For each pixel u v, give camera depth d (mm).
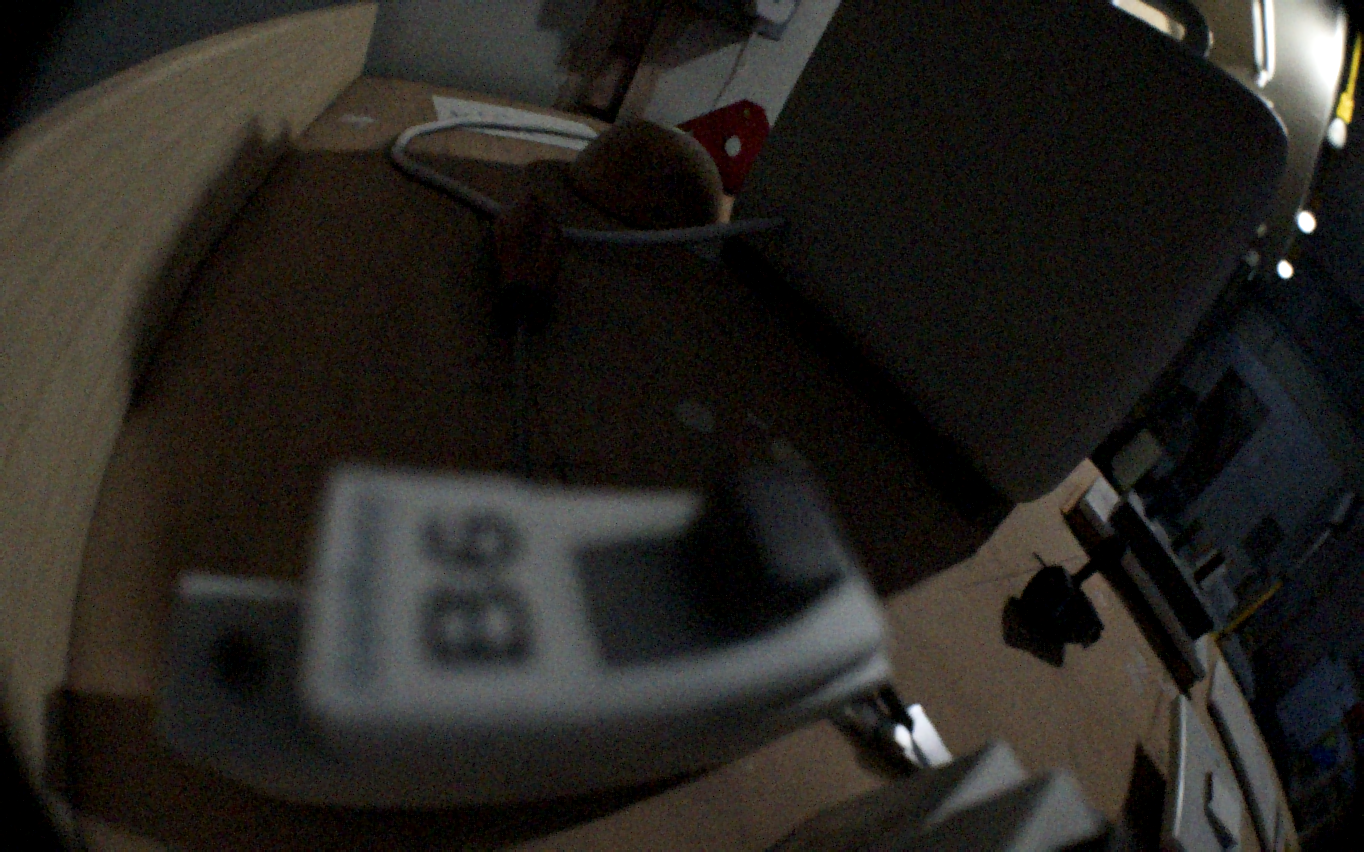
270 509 76
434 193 198
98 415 51
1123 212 122
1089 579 204
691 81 491
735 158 413
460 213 193
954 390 182
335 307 122
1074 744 116
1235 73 565
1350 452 2741
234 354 93
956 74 156
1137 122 108
